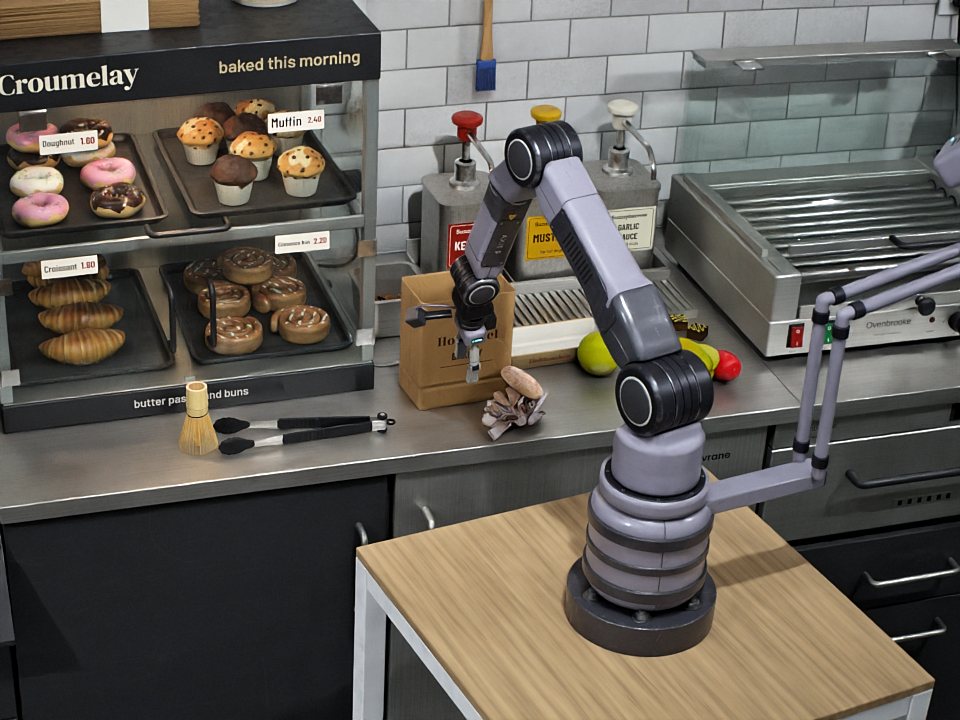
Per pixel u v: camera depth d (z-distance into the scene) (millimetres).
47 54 2671
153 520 2870
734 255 3204
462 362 2993
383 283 3314
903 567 3303
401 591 2604
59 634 2940
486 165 3464
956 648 3449
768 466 3111
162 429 2967
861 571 3282
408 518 2982
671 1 3372
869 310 2368
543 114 3240
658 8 3374
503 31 3329
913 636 3345
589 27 3363
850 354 3188
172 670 3029
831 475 3148
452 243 3278
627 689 2420
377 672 2786
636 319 2354
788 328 3121
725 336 3239
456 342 2868
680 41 3420
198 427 2886
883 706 2415
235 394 3016
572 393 3066
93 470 2865
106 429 2967
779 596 2592
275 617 3022
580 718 2371
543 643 2504
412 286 3006
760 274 3115
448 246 3279
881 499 3205
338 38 2739
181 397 2996
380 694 2811
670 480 2382
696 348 3054
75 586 2900
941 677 3481
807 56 3283
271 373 3017
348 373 3046
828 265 3169
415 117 3379
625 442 2387
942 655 3449
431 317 2767
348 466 2885
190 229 2808
